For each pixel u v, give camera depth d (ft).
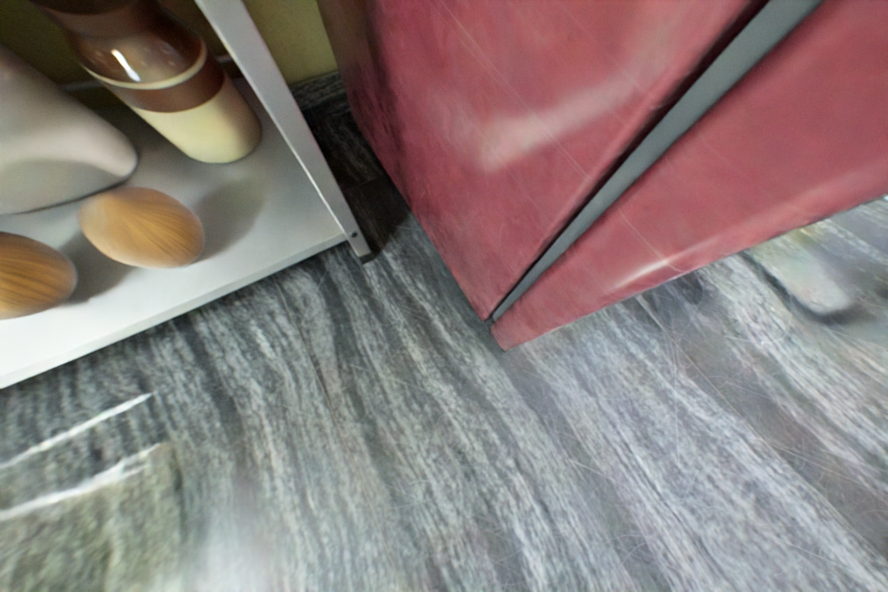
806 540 1.488
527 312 0.992
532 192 0.644
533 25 0.453
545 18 0.432
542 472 1.499
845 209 0.299
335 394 1.570
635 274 0.505
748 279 1.926
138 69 1.155
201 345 1.624
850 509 1.543
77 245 1.369
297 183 1.540
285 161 1.582
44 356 1.217
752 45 0.307
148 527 1.373
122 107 1.629
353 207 1.963
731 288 1.899
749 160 0.313
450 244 1.420
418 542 1.384
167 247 1.175
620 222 0.479
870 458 1.622
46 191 1.350
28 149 1.234
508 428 1.557
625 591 1.375
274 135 1.635
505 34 0.507
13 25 1.361
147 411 1.514
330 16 1.353
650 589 1.384
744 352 1.765
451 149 0.899
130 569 1.332
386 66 1.045
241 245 1.407
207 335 1.643
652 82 0.352
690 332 1.788
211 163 1.551
